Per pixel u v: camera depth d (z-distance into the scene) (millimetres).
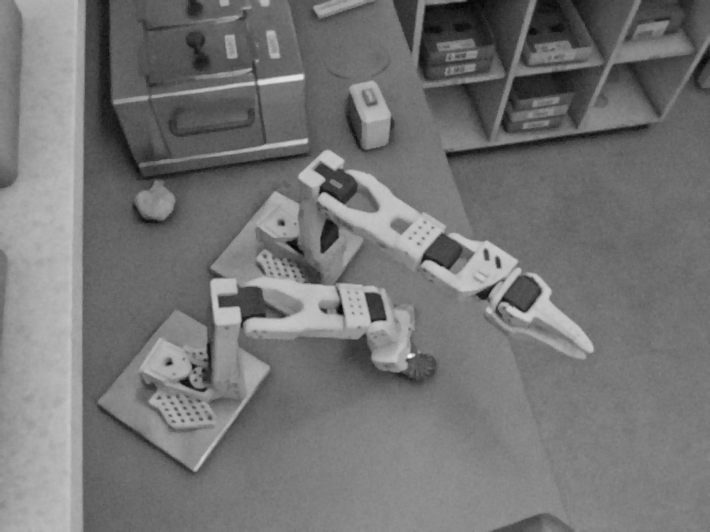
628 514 1649
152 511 782
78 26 450
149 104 890
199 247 966
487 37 1840
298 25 1204
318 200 701
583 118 2102
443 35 1865
